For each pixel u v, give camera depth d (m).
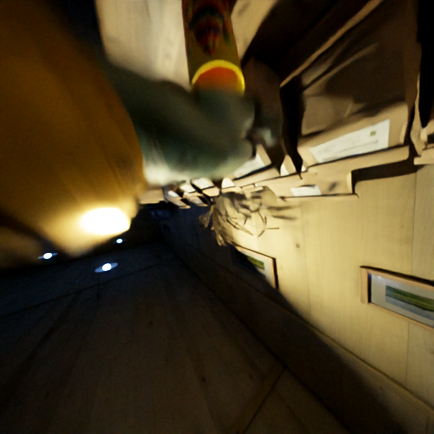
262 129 0.075
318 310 0.744
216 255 1.694
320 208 0.629
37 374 1.214
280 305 0.968
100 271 2.402
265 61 0.233
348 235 0.565
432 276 0.416
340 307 0.649
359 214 0.523
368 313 0.566
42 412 0.963
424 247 0.417
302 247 0.742
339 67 0.213
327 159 0.293
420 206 0.407
